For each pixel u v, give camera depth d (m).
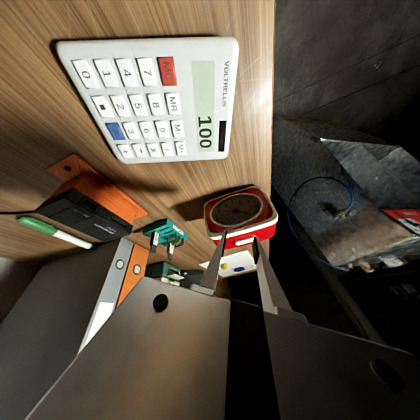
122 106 0.122
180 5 0.096
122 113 0.126
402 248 0.361
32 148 0.153
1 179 0.176
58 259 0.351
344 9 0.537
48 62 0.108
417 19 0.580
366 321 1.162
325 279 1.490
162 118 0.133
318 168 0.519
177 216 0.280
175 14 0.098
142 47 0.098
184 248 0.402
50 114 0.132
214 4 0.097
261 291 0.103
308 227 0.564
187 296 0.059
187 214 0.279
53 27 0.096
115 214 0.189
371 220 0.372
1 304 0.316
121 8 0.094
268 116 0.157
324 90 0.735
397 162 0.595
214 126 0.141
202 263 0.519
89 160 0.171
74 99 0.126
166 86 0.115
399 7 0.550
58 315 0.237
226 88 0.119
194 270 0.580
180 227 0.313
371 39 0.609
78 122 0.140
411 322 1.075
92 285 0.251
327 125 0.731
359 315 1.196
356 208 0.405
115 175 0.191
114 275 0.267
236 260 0.545
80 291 0.253
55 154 0.161
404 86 0.766
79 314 0.222
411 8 0.556
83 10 0.093
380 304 1.186
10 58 0.104
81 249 0.335
